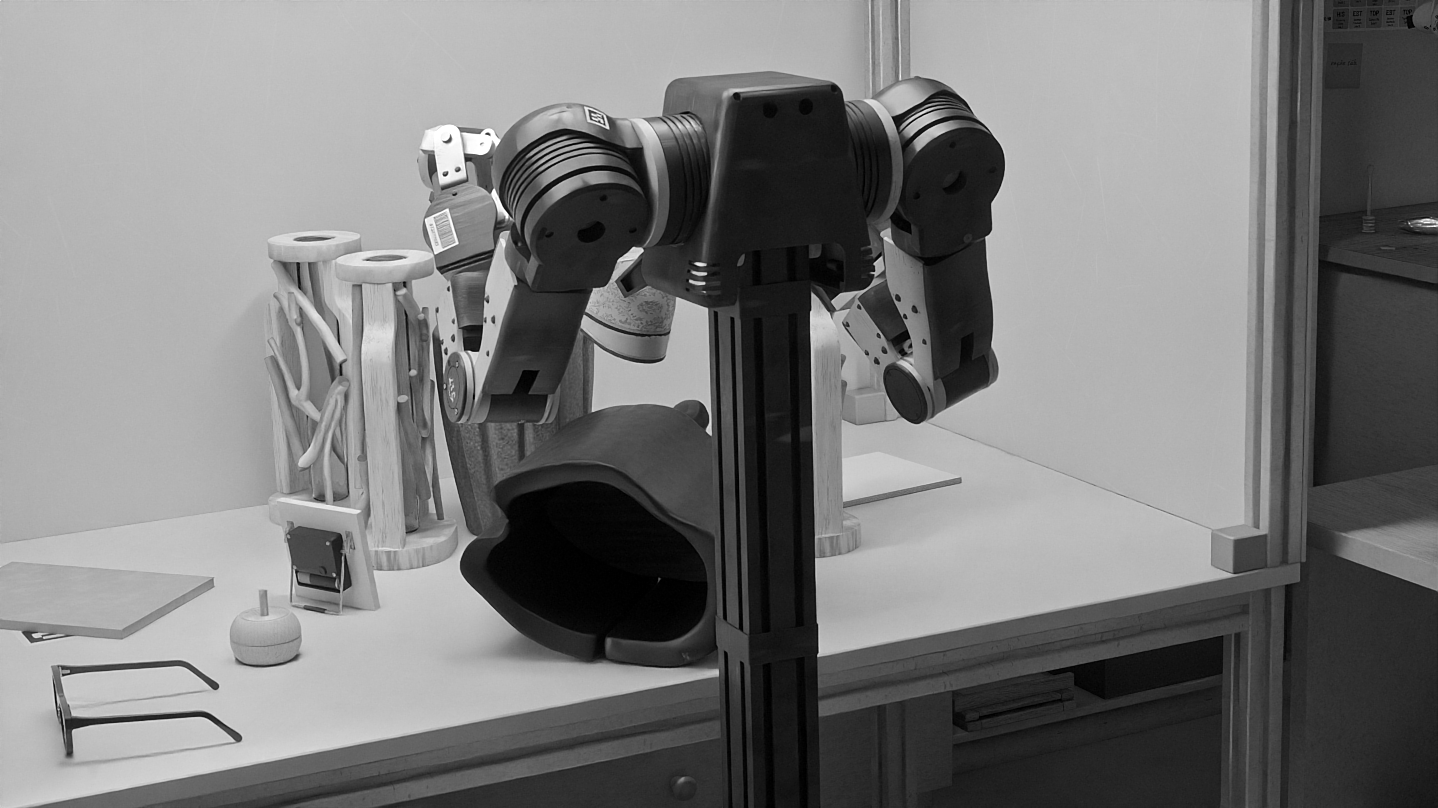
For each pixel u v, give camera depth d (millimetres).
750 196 1954
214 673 2270
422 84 2814
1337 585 2637
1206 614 2486
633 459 2257
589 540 2444
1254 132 2419
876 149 2009
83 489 2730
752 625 2061
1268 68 2389
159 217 2712
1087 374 2789
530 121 1932
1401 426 4072
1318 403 4241
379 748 2101
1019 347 2903
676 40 2940
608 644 2260
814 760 2110
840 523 2565
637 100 2932
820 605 2413
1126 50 2651
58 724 2153
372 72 2786
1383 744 2709
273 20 2726
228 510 2804
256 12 2717
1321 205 4418
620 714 2207
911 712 3197
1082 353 2793
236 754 2072
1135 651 2444
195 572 2577
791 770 2103
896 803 3213
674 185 1938
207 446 2782
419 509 2673
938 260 2100
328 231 2736
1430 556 2416
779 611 2069
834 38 3030
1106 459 2777
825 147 1973
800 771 2118
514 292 1981
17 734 2132
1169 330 2646
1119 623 2429
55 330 2685
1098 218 2734
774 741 2091
